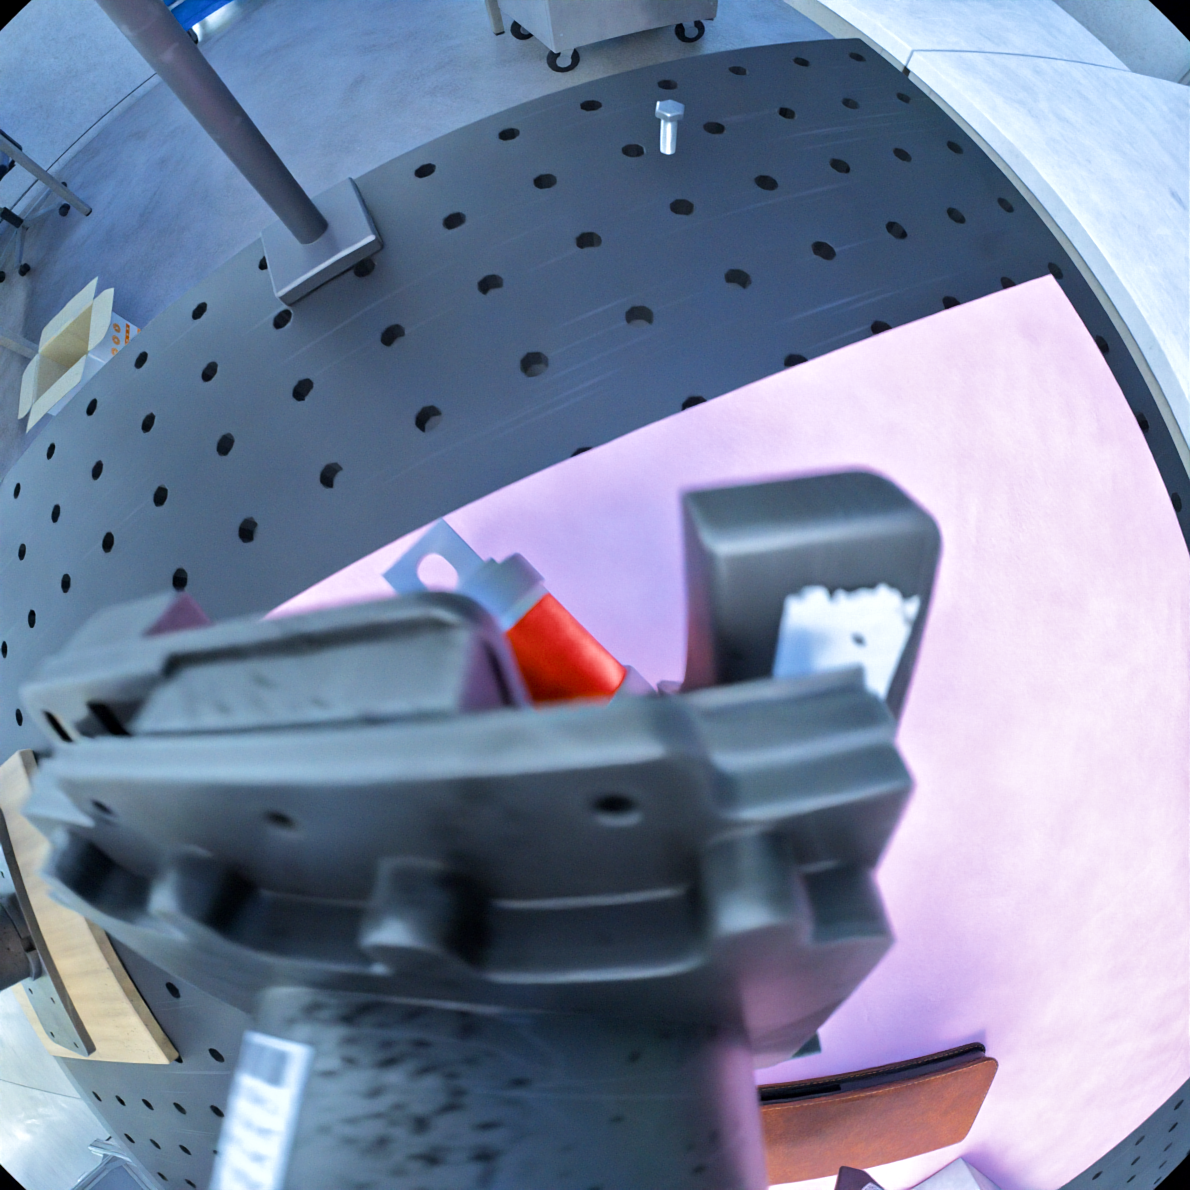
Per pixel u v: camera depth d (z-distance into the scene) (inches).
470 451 8.57
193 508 8.93
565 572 8.29
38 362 37.32
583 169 8.87
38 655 9.13
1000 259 8.17
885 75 8.67
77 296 37.24
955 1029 7.16
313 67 49.38
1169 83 11.25
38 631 9.17
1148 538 7.53
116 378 9.43
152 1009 8.34
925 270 8.26
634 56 45.32
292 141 47.83
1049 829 7.37
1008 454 7.90
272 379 8.99
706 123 8.81
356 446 8.73
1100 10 20.25
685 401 8.44
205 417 9.07
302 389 9.17
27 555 9.36
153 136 51.70
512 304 8.72
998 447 7.93
